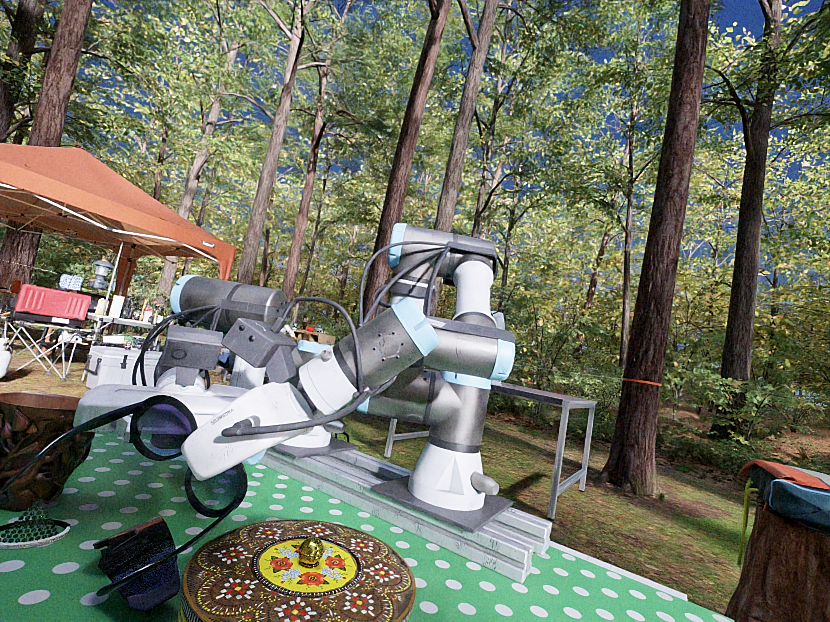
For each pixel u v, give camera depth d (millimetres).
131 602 342
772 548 1330
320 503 659
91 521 487
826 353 27839
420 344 400
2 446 475
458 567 537
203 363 553
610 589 557
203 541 487
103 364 4524
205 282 655
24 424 478
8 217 6036
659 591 579
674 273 4832
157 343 5728
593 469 5303
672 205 4913
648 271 4928
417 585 477
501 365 486
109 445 748
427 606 441
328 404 398
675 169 4970
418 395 647
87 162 5255
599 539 2867
